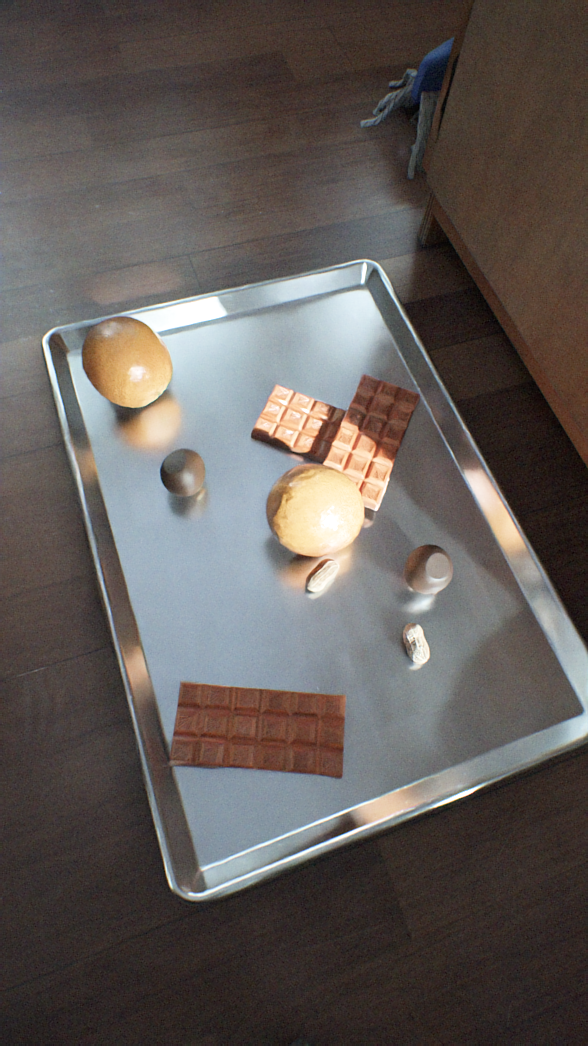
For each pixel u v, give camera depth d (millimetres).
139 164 731
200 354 619
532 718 490
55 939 412
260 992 407
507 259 514
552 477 585
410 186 744
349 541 501
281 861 422
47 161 724
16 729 464
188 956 412
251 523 546
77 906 420
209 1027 397
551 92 420
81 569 519
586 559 552
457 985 415
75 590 512
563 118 416
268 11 880
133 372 532
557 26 400
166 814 433
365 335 642
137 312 613
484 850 450
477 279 585
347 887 435
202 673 489
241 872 421
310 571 530
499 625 521
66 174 717
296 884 434
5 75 785
